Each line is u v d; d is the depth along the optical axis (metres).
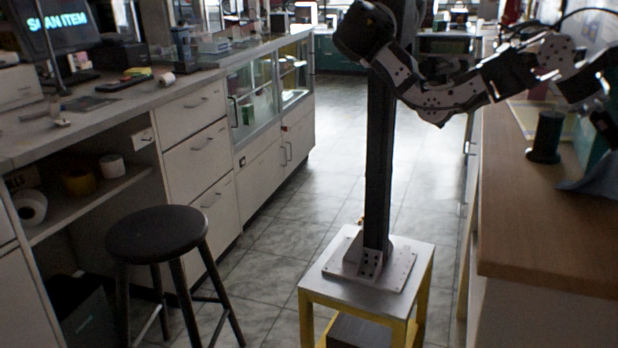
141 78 1.632
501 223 0.716
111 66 1.823
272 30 2.577
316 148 3.430
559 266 0.611
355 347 1.319
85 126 1.185
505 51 0.730
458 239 2.237
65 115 1.284
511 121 1.168
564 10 2.488
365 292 1.203
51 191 1.375
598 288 0.587
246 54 2.048
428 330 1.689
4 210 1.017
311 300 1.239
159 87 1.564
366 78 5.515
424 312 1.488
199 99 1.698
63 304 1.647
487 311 0.669
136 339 1.414
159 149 1.509
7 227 1.029
